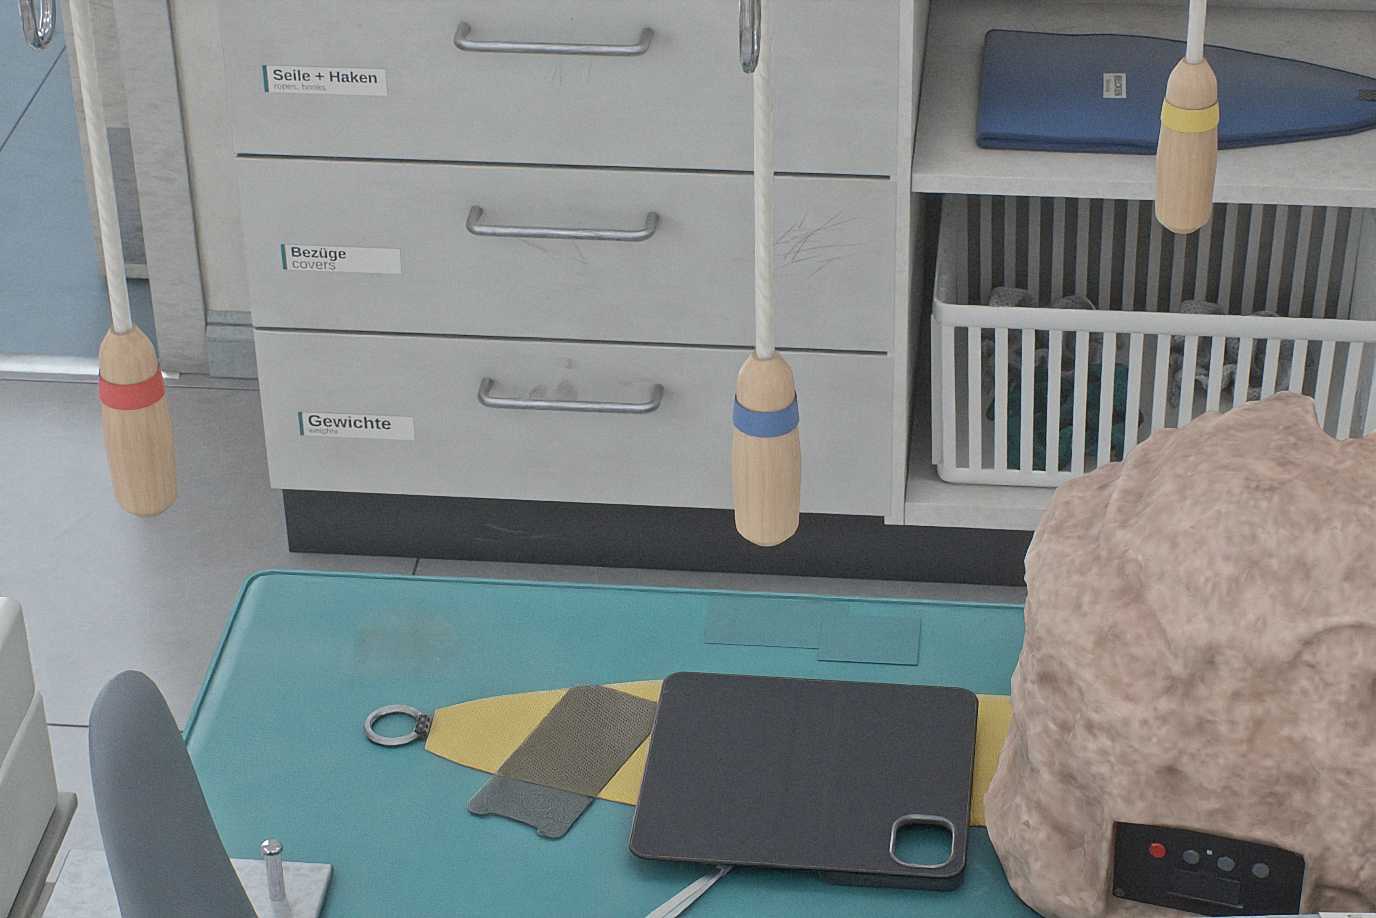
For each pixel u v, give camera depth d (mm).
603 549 3107
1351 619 1578
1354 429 3064
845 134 2775
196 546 3164
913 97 2782
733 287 2872
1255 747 1606
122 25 3218
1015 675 1723
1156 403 2925
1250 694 1599
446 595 1979
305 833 1788
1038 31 3030
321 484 3040
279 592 1985
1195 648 1596
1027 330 2896
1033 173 2790
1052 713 1661
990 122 2838
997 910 1722
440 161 2842
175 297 3389
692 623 1949
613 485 3004
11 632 1858
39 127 3941
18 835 1881
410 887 1747
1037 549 1678
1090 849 1673
